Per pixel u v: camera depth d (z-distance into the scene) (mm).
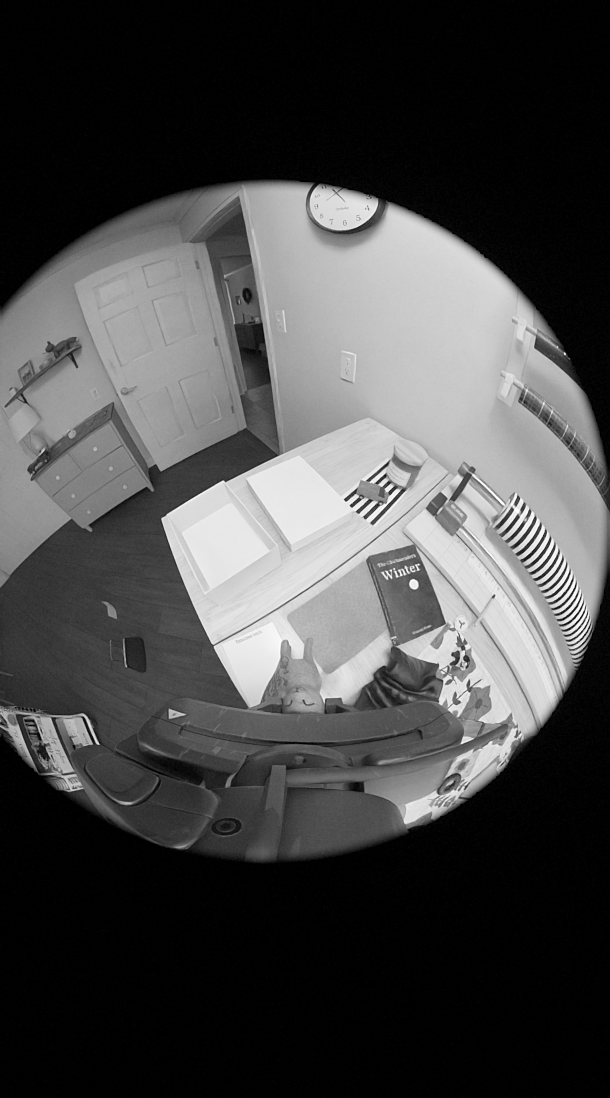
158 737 73
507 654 211
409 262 197
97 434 1278
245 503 534
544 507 254
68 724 609
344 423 873
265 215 261
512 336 137
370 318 445
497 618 261
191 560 410
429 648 292
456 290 172
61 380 1052
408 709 96
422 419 534
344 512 443
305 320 656
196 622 1237
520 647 202
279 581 415
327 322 585
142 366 1298
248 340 4146
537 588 242
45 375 911
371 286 348
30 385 855
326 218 180
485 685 206
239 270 2948
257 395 2835
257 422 2383
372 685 273
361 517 471
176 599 1334
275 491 498
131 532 1706
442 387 410
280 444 1523
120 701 923
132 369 1267
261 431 2262
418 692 237
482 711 174
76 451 1242
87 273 479
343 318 521
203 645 1152
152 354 1271
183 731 88
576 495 141
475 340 236
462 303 189
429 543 387
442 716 69
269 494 495
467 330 235
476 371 290
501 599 278
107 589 1415
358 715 105
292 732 94
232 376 1823
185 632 1204
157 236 508
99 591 1410
